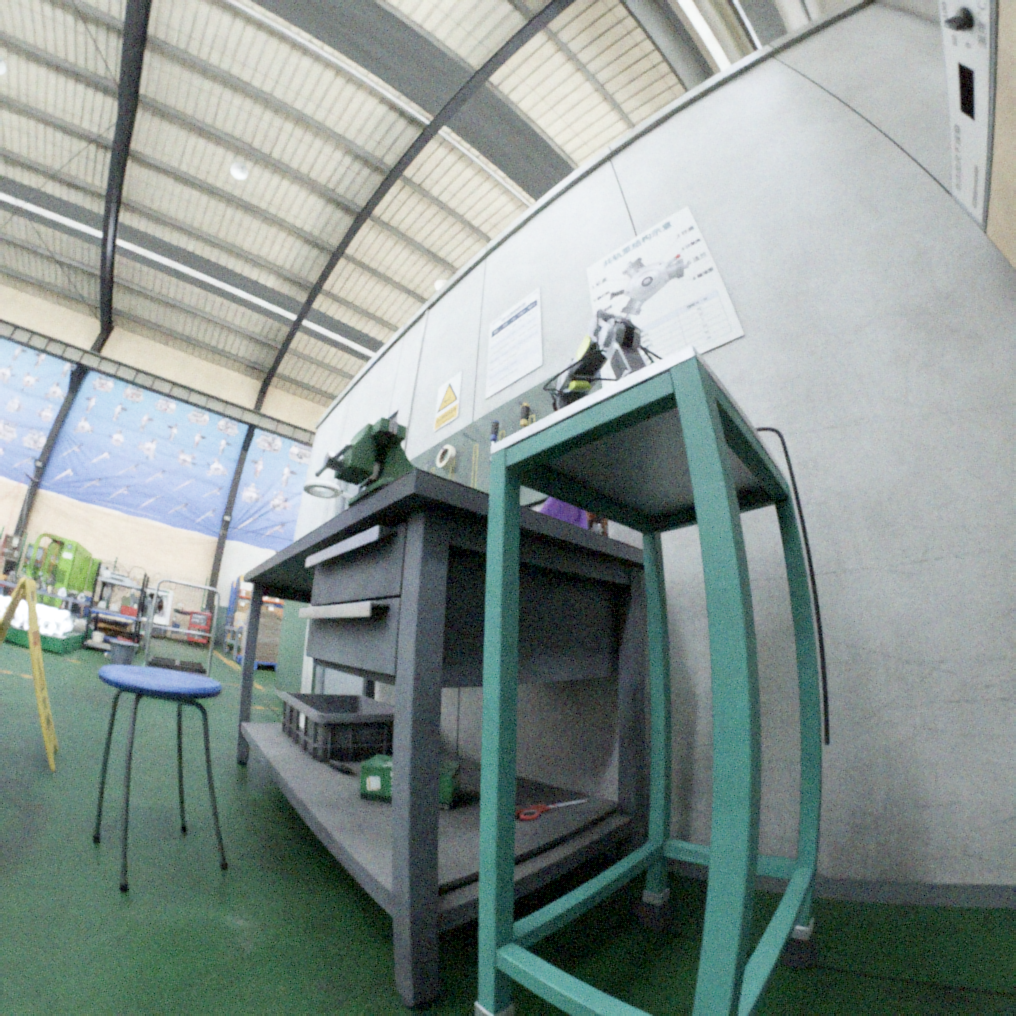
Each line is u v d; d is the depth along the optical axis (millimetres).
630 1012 212
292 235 8364
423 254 9453
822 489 771
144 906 383
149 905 391
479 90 5361
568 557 825
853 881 461
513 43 4100
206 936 376
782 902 337
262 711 2444
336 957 420
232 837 744
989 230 413
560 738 1095
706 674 859
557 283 1710
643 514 794
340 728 1118
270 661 5410
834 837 529
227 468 11604
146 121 4763
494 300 2093
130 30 2748
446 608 643
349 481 701
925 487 600
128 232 6924
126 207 6305
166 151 5526
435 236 8865
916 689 523
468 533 655
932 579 556
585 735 1040
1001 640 425
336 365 12857
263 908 504
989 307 509
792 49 954
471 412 1929
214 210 7224
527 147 6492
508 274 2069
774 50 1002
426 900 412
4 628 740
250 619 1522
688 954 434
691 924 519
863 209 756
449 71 4997
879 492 674
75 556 6021
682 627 940
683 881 683
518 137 6288
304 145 6252
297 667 2953
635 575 997
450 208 8028
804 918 364
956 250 564
